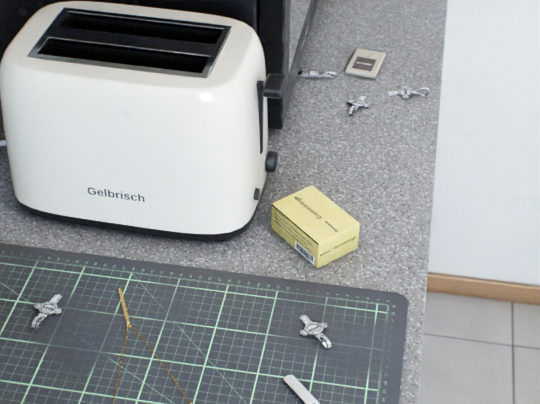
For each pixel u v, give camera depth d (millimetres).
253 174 1062
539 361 2161
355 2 1495
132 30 1075
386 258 1062
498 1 1856
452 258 2261
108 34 1040
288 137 1229
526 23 1874
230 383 926
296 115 1266
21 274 1036
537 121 2001
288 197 1084
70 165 1040
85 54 1038
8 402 907
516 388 2103
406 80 1330
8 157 1194
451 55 1943
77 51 1038
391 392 919
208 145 995
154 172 1023
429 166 1186
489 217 2171
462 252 2245
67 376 931
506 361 2161
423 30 1432
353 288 1023
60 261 1051
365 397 914
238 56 1010
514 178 2096
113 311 996
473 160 2086
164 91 967
